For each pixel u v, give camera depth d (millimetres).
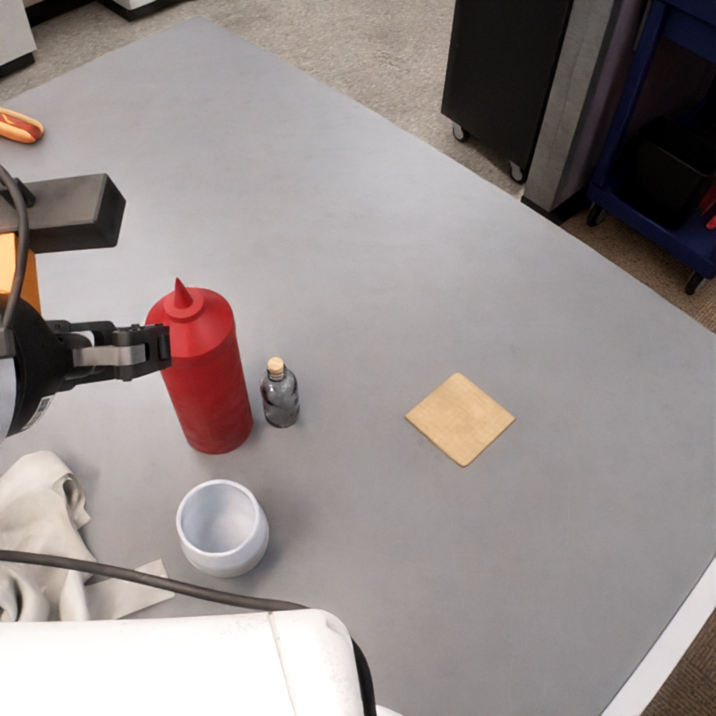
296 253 887
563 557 658
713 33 1430
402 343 807
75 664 166
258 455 715
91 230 309
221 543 646
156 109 1076
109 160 996
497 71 1947
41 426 724
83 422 729
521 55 1838
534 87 1868
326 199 951
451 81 2129
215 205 938
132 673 164
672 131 1850
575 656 600
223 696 159
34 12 2778
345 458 717
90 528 658
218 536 650
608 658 599
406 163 1005
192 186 961
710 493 702
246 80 1131
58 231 310
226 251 886
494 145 2139
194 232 906
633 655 600
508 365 794
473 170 2231
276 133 1040
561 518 683
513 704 574
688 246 1805
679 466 721
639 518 684
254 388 764
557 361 799
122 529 660
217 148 1015
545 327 829
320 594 631
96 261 871
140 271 862
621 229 2096
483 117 2107
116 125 1049
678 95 2170
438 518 680
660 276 1982
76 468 696
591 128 1799
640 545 666
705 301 1931
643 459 725
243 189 959
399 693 579
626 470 717
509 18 1793
